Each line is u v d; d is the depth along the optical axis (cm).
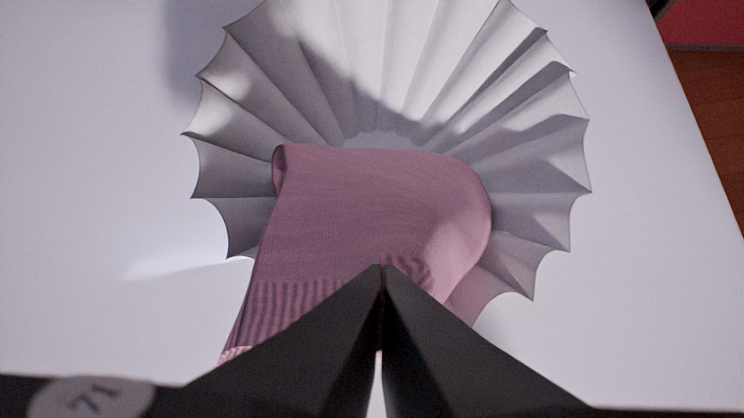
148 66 23.5
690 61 108.1
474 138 20.8
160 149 22.3
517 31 19.2
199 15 24.4
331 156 17.4
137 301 20.3
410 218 12.4
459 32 19.9
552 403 5.4
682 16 95.8
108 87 23.1
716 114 104.5
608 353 20.5
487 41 19.8
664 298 21.3
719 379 20.4
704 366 20.5
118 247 20.9
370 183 15.3
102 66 23.4
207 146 16.8
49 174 21.7
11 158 21.9
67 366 19.5
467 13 19.5
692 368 20.5
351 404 7.0
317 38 19.6
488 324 20.7
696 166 23.2
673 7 93.2
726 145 102.4
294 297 11.8
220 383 5.4
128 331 20.0
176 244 21.1
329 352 6.3
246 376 5.6
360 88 21.6
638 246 21.9
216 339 20.0
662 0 93.4
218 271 20.8
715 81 106.9
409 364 7.1
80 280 20.5
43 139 22.2
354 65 21.0
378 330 9.6
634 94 24.2
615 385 20.2
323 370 5.8
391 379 8.4
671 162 23.2
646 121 23.8
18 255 20.7
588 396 20.0
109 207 21.4
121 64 23.5
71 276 20.5
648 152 23.3
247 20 18.1
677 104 24.1
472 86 20.8
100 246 20.9
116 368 19.5
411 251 10.7
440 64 20.8
